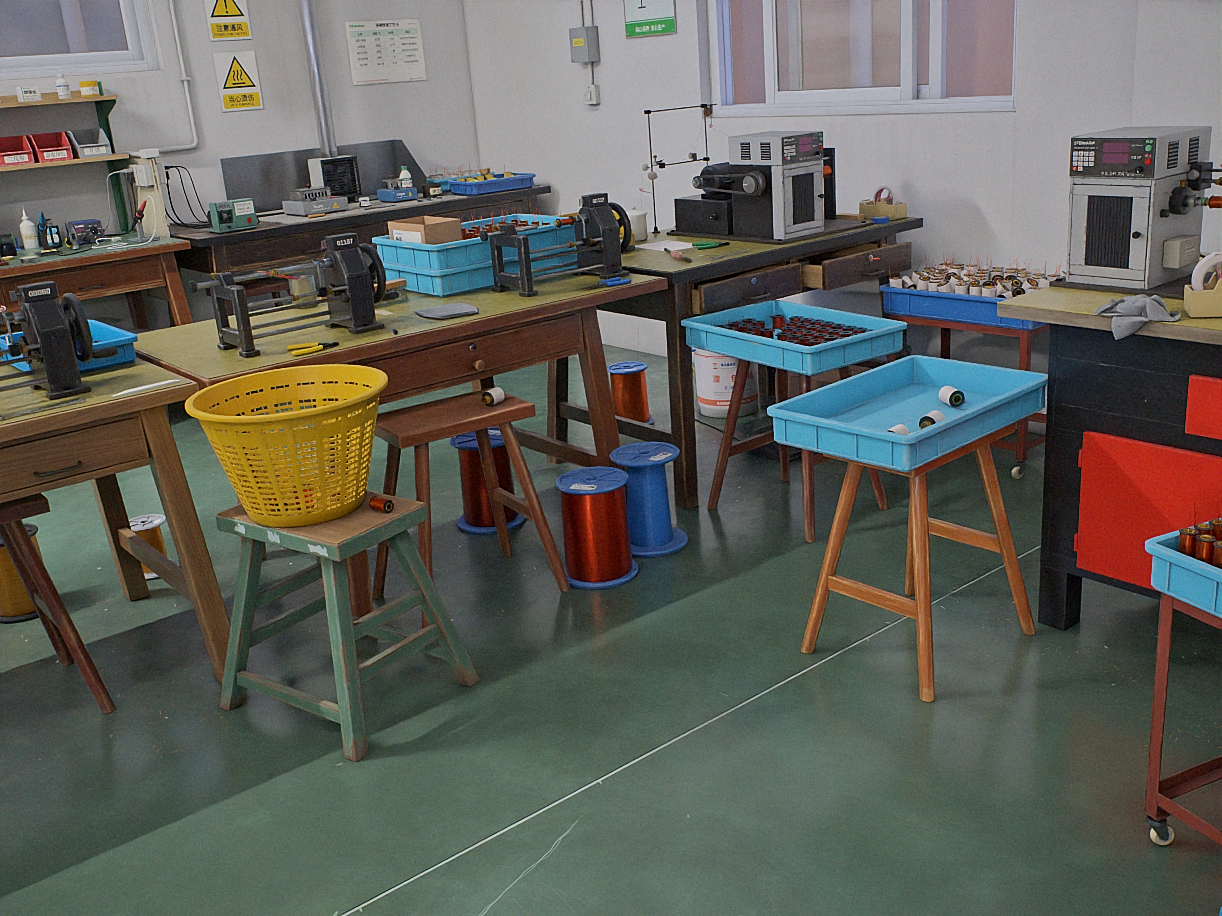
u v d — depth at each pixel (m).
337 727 2.599
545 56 5.723
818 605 2.714
